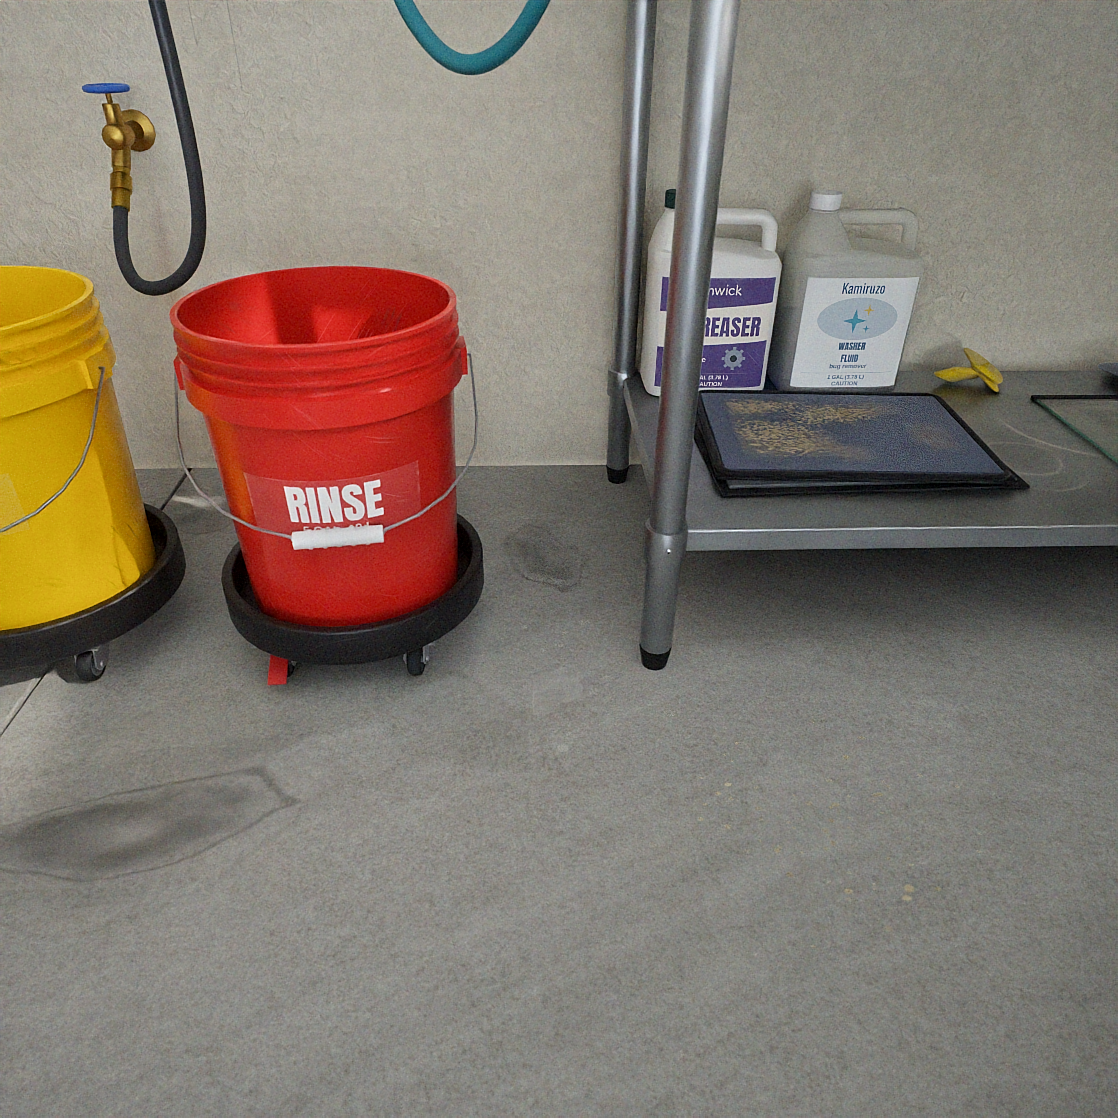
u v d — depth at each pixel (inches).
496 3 45.58
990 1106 25.53
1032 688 41.40
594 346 56.33
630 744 37.95
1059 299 55.84
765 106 48.84
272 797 35.19
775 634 44.77
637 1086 25.90
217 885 31.64
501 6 45.66
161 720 38.90
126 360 55.58
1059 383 54.25
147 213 50.68
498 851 33.06
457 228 51.86
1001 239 53.54
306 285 40.53
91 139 48.39
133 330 54.51
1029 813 34.92
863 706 40.19
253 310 39.64
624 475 58.52
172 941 29.73
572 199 51.21
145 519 42.87
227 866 32.35
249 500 35.86
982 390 53.09
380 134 48.84
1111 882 32.18
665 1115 25.22
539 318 55.15
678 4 45.94
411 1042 26.92
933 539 39.26
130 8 45.05
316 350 31.08
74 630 38.31
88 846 33.04
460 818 34.38
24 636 37.30
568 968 29.06
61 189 49.77
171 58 38.81
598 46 46.87
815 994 28.38
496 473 59.91
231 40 46.02
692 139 28.97
